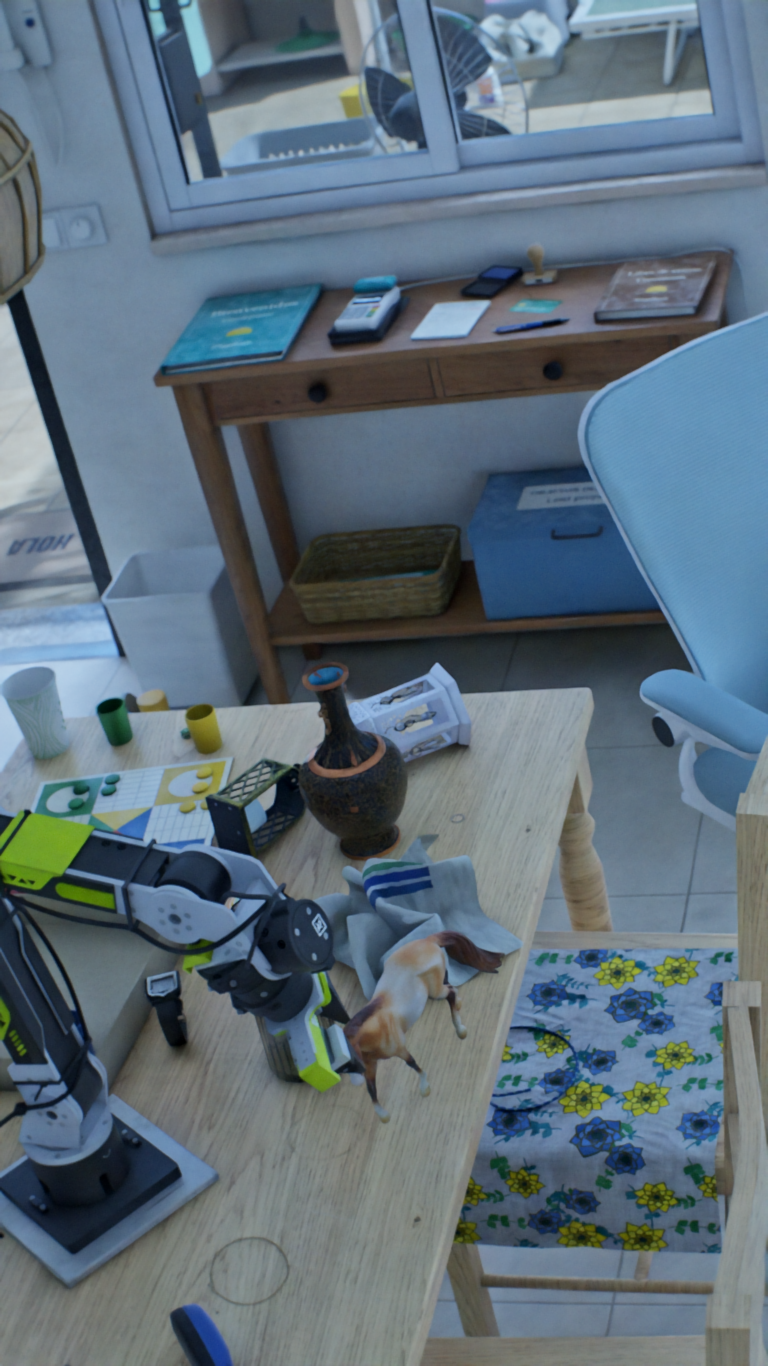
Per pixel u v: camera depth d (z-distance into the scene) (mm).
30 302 4091
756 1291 1656
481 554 3910
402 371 3700
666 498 2877
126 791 2686
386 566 4213
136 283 4026
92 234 3969
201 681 4241
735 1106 1913
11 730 4398
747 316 3808
